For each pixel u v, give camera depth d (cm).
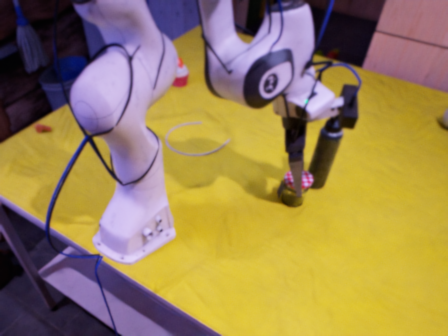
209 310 81.2
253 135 114.9
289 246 90.3
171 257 89.6
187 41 150.2
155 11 209.5
